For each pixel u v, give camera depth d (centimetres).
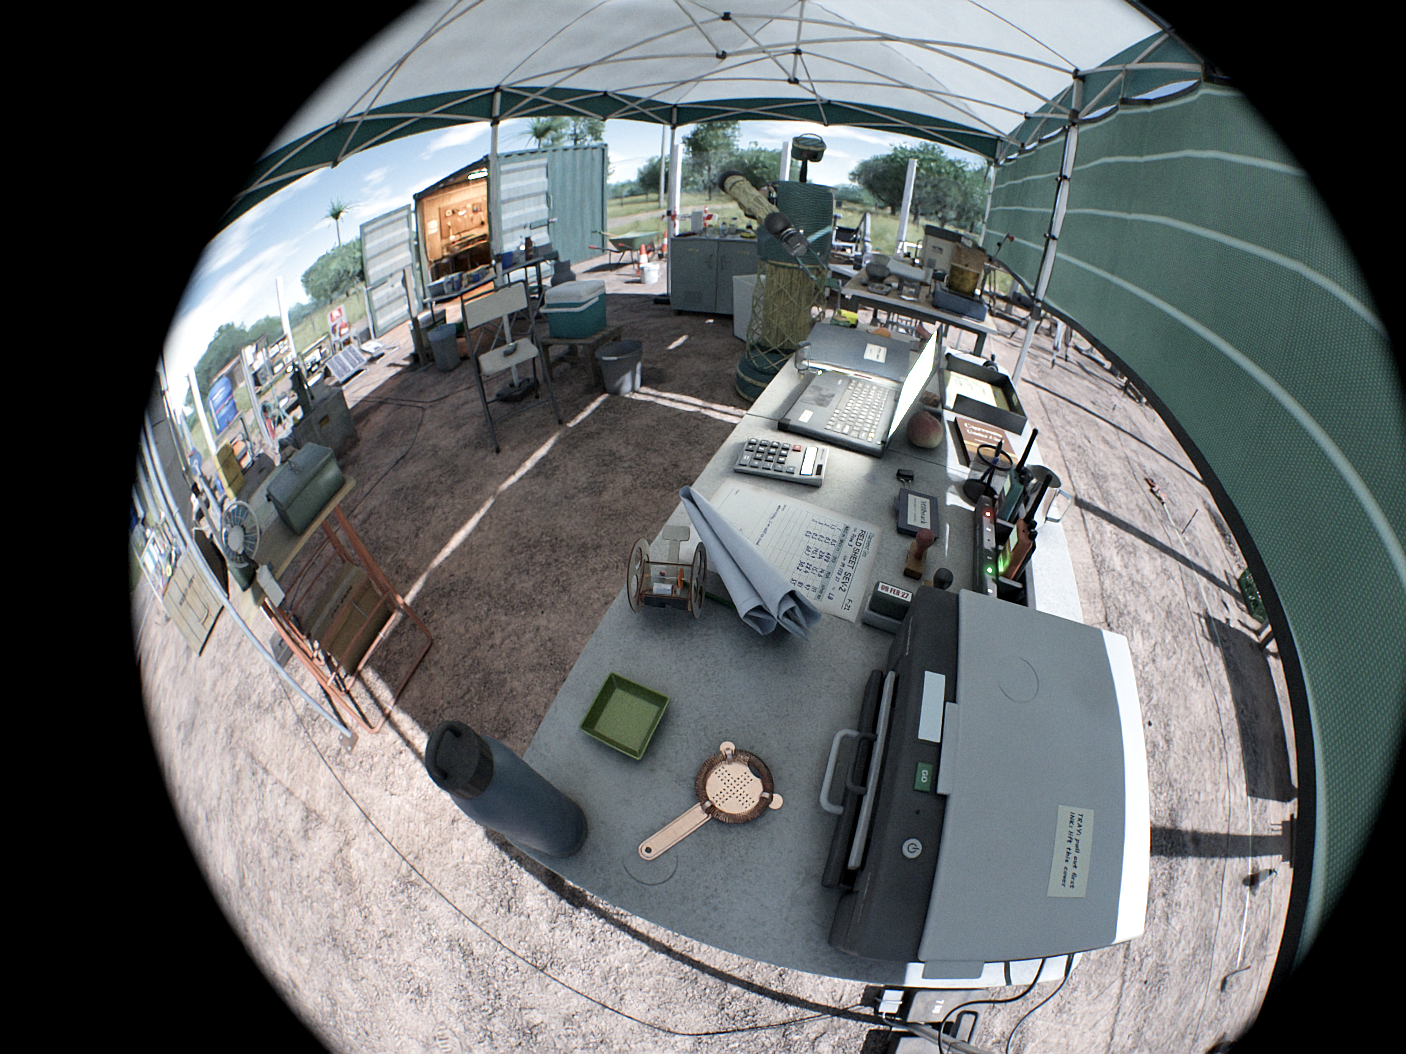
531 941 71.7
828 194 169.6
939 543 74.9
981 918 24.4
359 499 175.8
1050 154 104.3
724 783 45.8
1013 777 33.0
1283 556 23.8
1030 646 43.0
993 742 35.4
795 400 104.7
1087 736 35.5
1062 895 24.6
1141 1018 40.4
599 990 66.7
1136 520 223.6
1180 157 25.3
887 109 216.3
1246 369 28.6
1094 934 21.0
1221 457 37.7
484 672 124.8
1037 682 39.9
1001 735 35.9
